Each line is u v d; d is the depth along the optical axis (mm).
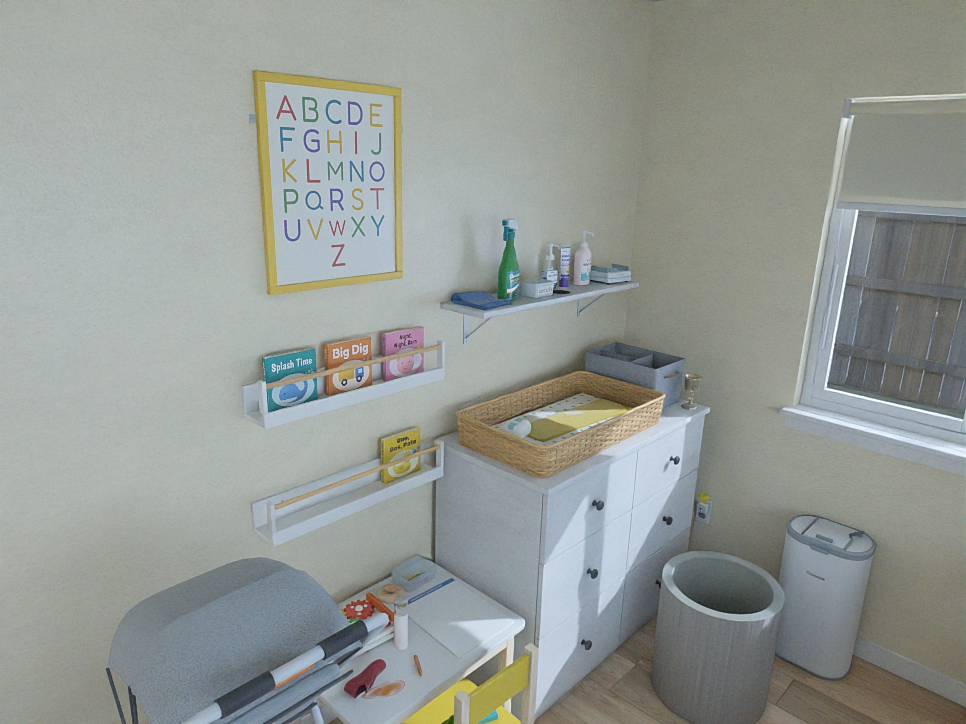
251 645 1125
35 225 1349
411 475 2198
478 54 2092
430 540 2423
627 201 2871
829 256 2489
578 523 2132
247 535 1863
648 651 2608
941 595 2375
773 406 2668
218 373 1698
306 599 1230
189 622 1137
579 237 2678
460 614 2085
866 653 2583
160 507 1664
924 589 2410
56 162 1351
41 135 1324
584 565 2219
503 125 2238
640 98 2776
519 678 1798
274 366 1752
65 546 1522
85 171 1391
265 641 1138
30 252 1352
